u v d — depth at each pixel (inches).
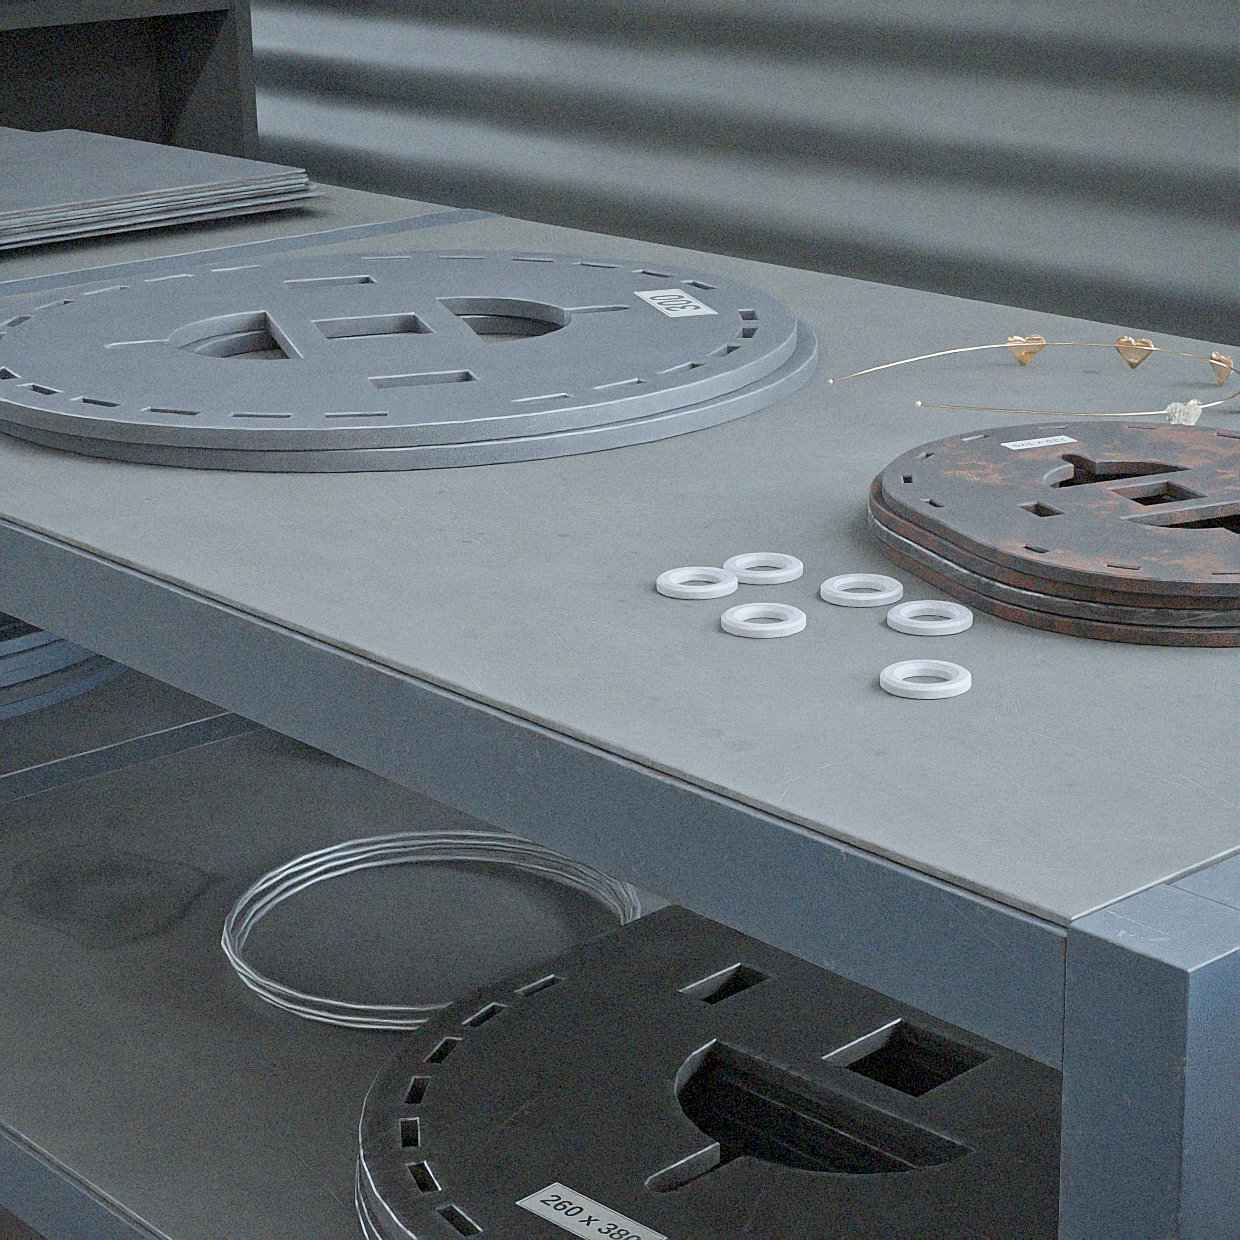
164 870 60.86
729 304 55.42
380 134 129.81
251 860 61.29
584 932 57.21
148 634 41.80
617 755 33.92
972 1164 43.59
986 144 101.07
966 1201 42.51
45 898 59.54
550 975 50.55
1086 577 36.97
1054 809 31.49
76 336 53.89
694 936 52.03
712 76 112.23
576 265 59.83
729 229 112.63
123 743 68.81
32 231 66.78
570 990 49.93
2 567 44.96
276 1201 47.01
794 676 36.10
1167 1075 27.89
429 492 45.26
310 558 41.79
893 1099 45.70
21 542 44.27
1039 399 50.45
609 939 51.99
